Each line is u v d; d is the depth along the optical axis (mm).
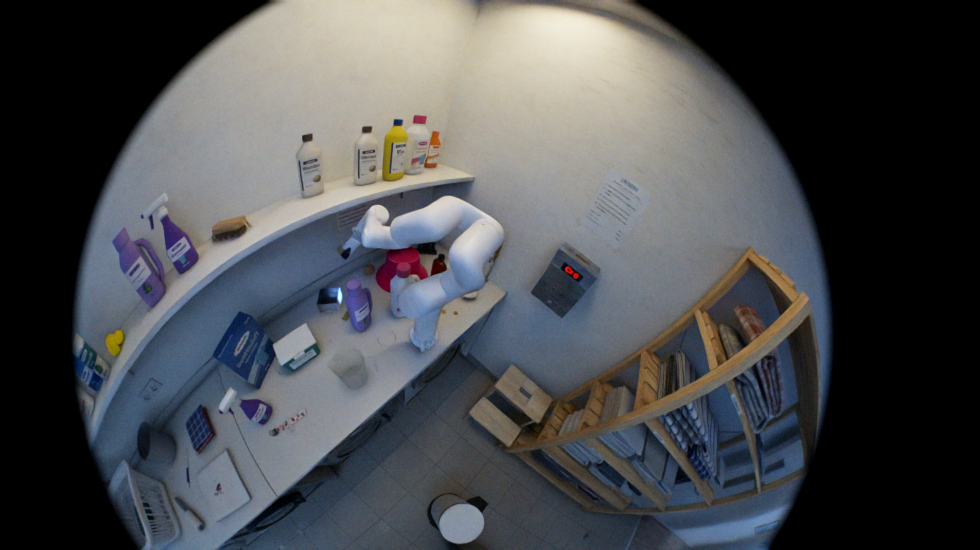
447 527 861
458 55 393
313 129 396
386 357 852
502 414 1493
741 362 193
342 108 398
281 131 317
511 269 1111
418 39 255
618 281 739
